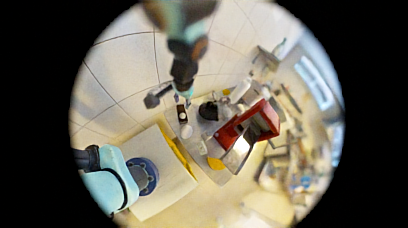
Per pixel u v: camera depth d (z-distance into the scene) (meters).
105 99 0.102
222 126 0.479
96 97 0.070
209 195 0.796
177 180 0.241
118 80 0.109
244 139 0.260
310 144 1.411
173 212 0.505
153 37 0.091
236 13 0.092
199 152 0.368
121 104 0.167
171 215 0.465
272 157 1.211
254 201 0.846
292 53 0.923
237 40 0.239
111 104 0.130
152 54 0.132
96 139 0.114
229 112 0.500
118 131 0.221
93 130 0.092
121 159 0.101
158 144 0.286
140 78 0.166
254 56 0.466
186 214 0.538
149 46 0.106
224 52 0.291
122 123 0.220
